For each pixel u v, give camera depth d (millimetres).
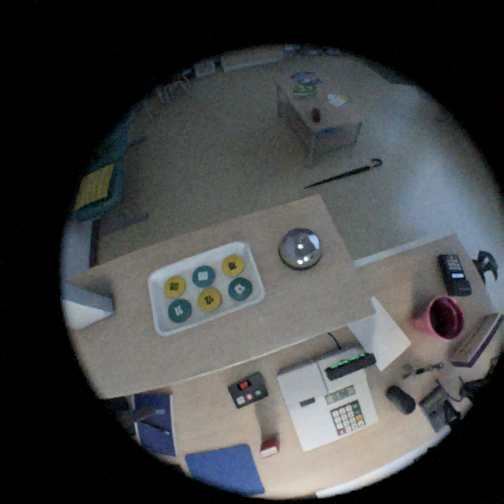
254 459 546
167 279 365
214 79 2545
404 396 570
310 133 1827
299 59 2754
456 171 1900
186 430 572
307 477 525
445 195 1783
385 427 571
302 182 1822
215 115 2198
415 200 1757
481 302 697
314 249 346
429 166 1908
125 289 367
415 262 754
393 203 1743
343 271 376
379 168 1883
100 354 325
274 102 2264
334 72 2572
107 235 1671
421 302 703
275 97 2305
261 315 350
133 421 418
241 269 370
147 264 384
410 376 621
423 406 566
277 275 374
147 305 357
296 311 352
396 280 731
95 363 319
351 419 543
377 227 1661
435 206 1738
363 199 1756
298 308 354
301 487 512
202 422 582
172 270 367
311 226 408
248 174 1861
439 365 623
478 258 954
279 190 1793
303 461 543
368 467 529
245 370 636
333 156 1933
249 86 2420
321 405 550
